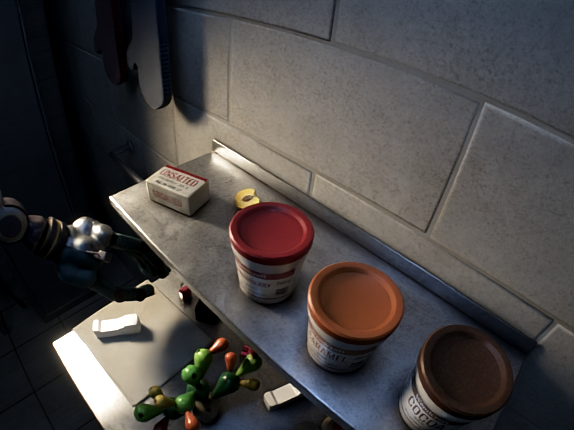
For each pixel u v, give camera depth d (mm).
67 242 644
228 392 651
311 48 504
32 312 1741
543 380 449
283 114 607
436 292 528
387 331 352
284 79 569
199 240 582
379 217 560
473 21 335
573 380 410
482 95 368
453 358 334
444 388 309
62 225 646
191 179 630
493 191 406
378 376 424
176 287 966
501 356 331
